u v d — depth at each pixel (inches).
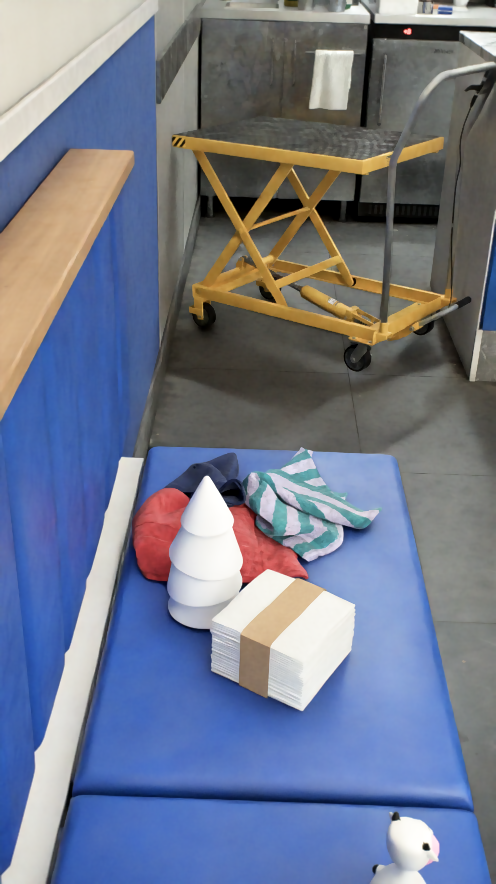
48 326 35.32
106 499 55.63
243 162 171.69
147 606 50.80
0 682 32.29
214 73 164.69
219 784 41.13
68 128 57.29
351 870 37.28
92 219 44.73
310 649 43.53
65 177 51.22
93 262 48.63
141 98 90.69
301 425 108.52
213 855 37.70
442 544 89.07
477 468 101.33
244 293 144.41
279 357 124.52
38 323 33.88
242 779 41.22
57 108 54.05
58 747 44.14
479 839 39.13
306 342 129.02
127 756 42.05
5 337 32.59
